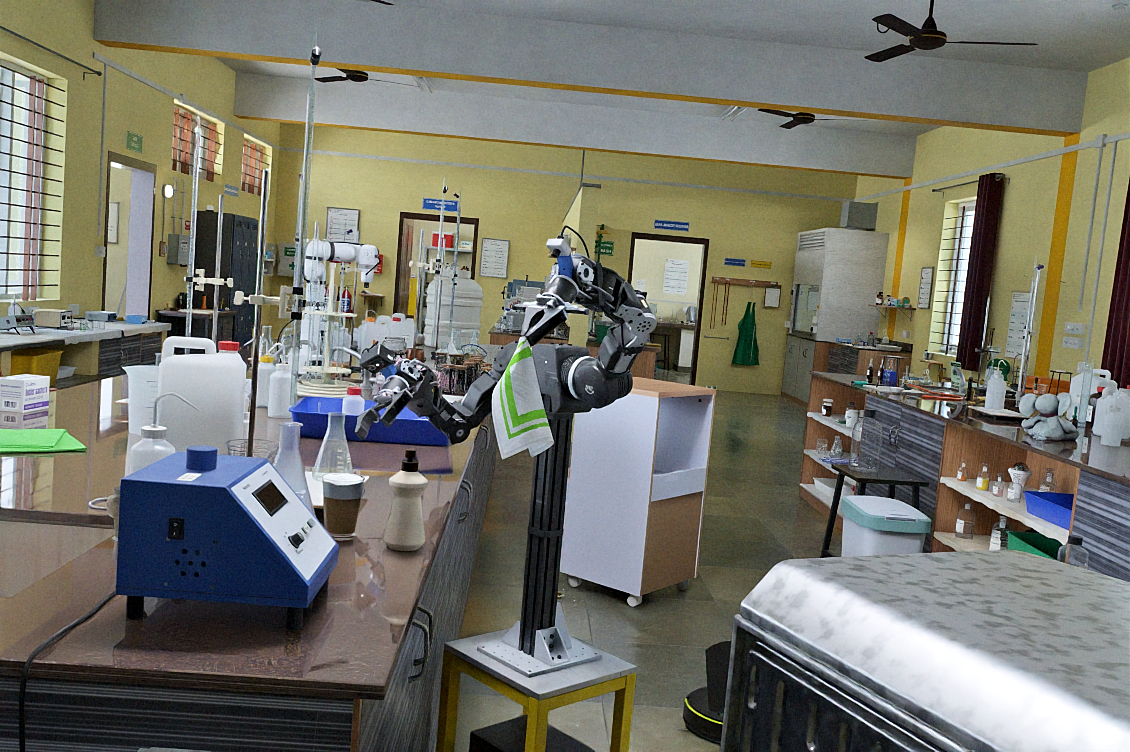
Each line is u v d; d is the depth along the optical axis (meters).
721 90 8.449
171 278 10.443
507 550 5.197
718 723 3.157
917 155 12.304
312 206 14.329
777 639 1.551
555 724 3.213
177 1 8.221
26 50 7.197
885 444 5.671
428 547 1.817
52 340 6.442
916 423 5.250
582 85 8.404
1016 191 9.664
